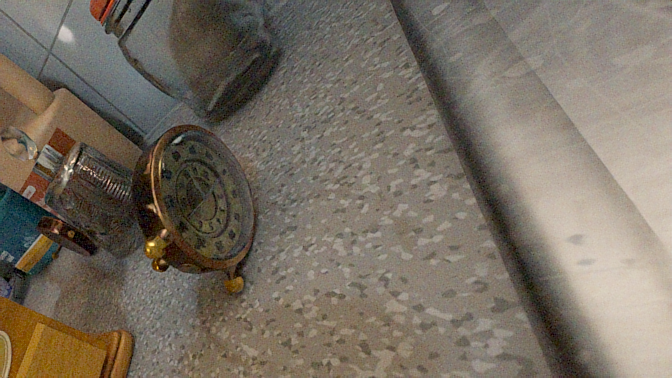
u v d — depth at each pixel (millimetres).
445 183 89
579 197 65
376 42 133
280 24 210
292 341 106
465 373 69
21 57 313
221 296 143
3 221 419
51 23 278
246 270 137
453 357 72
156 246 109
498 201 75
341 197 114
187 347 147
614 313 55
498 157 78
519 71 84
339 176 119
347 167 118
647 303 53
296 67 173
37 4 268
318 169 129
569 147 69
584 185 65
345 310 96
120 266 253
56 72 317
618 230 59
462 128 89
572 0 81
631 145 63
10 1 271
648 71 65
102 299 254
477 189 81
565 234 64
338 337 94
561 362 58
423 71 108
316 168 130
